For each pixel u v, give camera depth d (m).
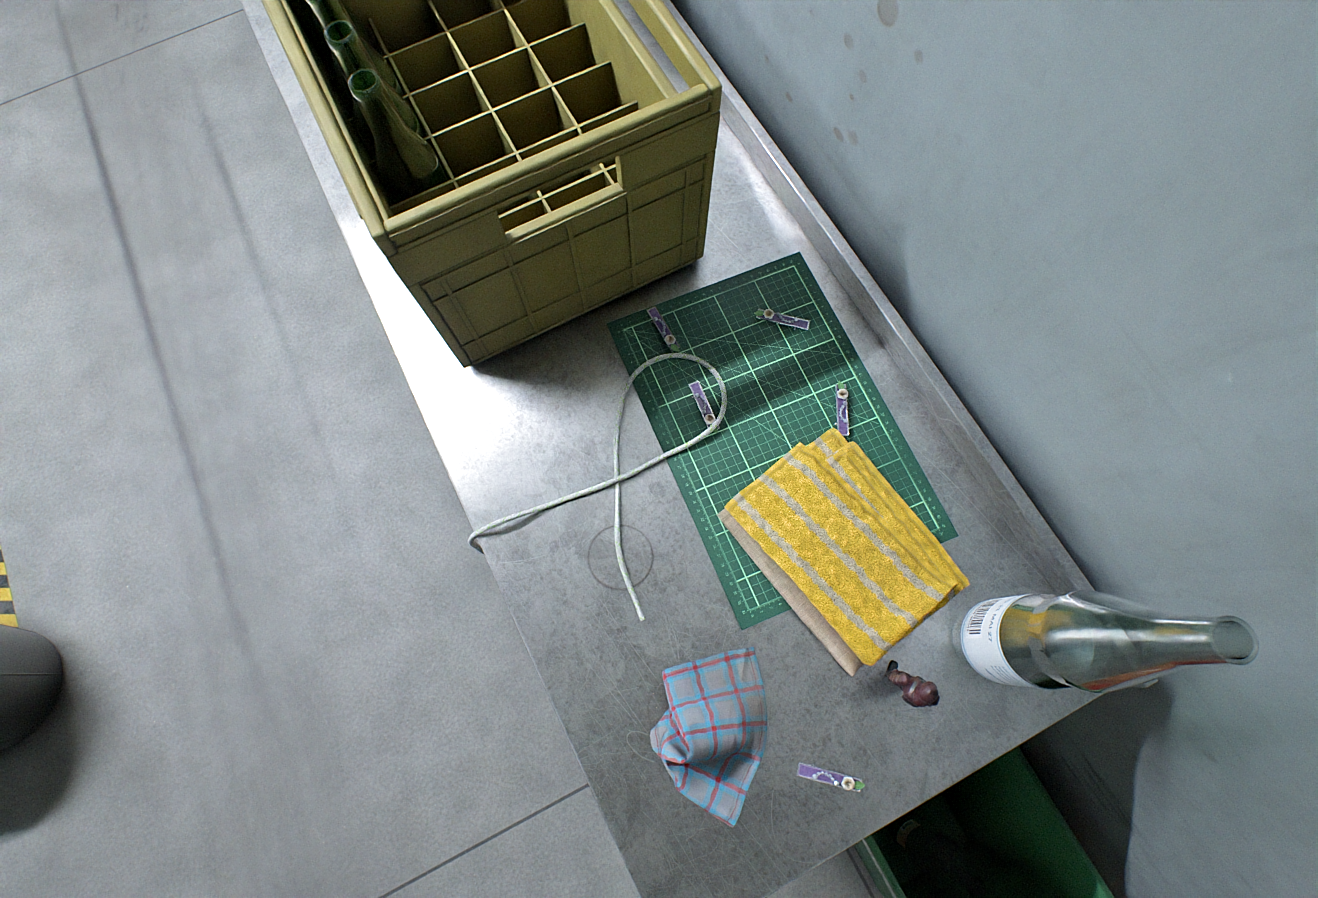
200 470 1.462
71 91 1.798
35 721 1.284
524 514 0.692
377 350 1.537
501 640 1.337
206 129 1.745
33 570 1.405
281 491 1.443
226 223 1.655
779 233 0.796
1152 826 0.758
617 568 0.683
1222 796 0.624
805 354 0.744
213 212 1.666
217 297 1.592
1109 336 0.503
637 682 0.650
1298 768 0.525
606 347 0.757
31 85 1.809
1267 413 0.419
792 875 0.596
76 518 1.437
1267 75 0.338
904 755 0.623
